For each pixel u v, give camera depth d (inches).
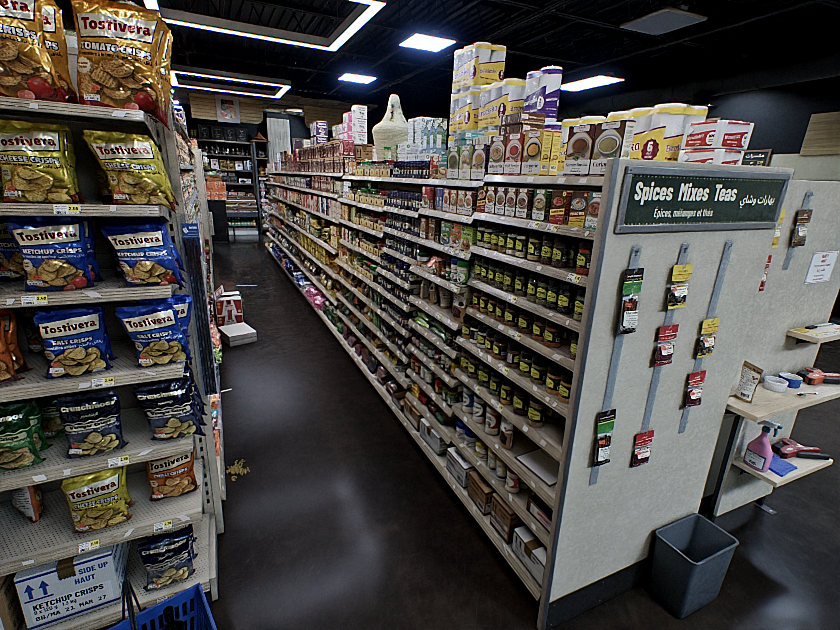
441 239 102.67
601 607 78.55
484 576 83.39
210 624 64.29
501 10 261.04
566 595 73.40
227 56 301.27
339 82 471.18
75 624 67.05
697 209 59.25
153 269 59.92
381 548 88.63
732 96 304.17
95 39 52.21
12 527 68.12
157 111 57.14
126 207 55.87
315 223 225.84
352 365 172.67
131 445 66.70
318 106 444.56
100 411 62.95
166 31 58.81
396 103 170.75
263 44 350.31
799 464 90.63
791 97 275.22
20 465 60.94
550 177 70.27
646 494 75.29
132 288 59.20
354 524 94.38
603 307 57.47
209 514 88.78
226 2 267.82
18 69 49.44
